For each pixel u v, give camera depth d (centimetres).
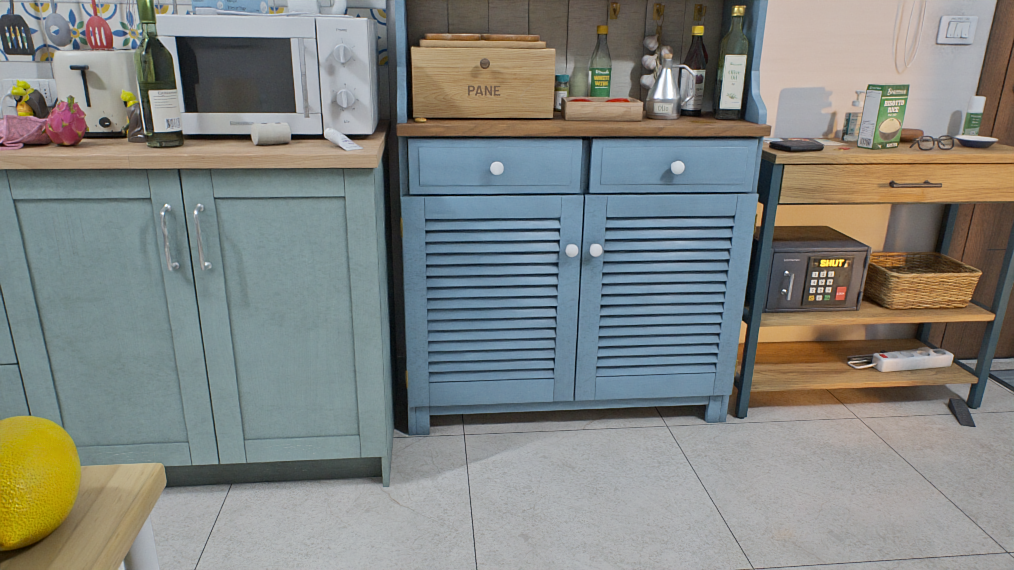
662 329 200.7
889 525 170.9
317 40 159.7
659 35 202.3
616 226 188.5
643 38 205.8
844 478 188.8
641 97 211.3
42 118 172.7
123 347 161.2
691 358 204.8
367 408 172.0
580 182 185.8
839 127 223.2
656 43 201.4
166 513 171.1
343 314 164.0
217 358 163.8
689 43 207.6
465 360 197.0
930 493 183.1
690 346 203.8
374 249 159.1
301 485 182.3
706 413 214.5
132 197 149.9
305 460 182.3
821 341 246.3
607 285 195.1
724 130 181.6
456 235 185.5
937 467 194.3
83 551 37.1
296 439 172.8
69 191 148.2
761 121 185.0
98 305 157.4
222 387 166.3
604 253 191.8
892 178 195.7
